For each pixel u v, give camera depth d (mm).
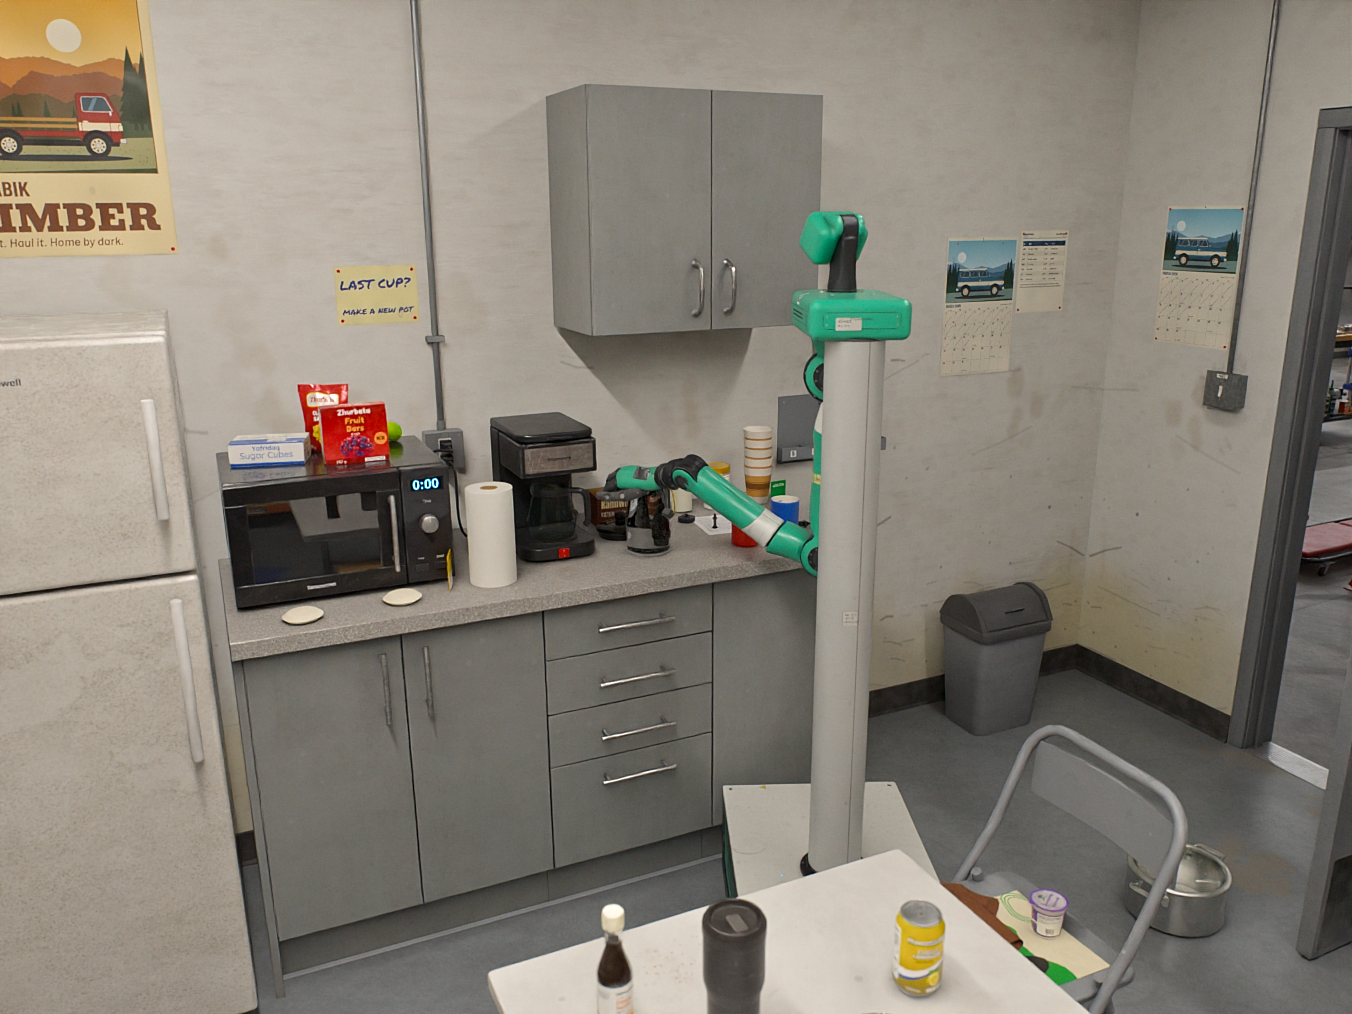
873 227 3323
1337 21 2971
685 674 2704
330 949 2541
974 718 3649
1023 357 3711
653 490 2589
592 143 2533
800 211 2814
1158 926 2646
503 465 2751
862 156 3244
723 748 2813
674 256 2693
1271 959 2549
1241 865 2921
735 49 2988
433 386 2858
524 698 2526
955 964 1473
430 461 2476
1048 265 3657
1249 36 3219
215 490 2686
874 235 3331
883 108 3235
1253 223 3284
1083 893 2808
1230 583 3515
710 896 2810
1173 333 3602
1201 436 3550
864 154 3246
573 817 2666
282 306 2648
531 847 2635
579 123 2572
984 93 3377
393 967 2548
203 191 2512
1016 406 3752
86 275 2451
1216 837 3054
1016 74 3411
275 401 2696
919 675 3867
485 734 2505
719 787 2839
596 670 2591
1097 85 3561
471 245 2810
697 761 2787
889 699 3829
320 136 2590
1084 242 3702
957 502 3743
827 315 2023
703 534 2888
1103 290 3794
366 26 2574
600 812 2697
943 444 3653
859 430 2087
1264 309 3286
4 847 2044
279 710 2281
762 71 3039
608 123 2537
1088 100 3560
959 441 3680
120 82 2386
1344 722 2385
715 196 2700
